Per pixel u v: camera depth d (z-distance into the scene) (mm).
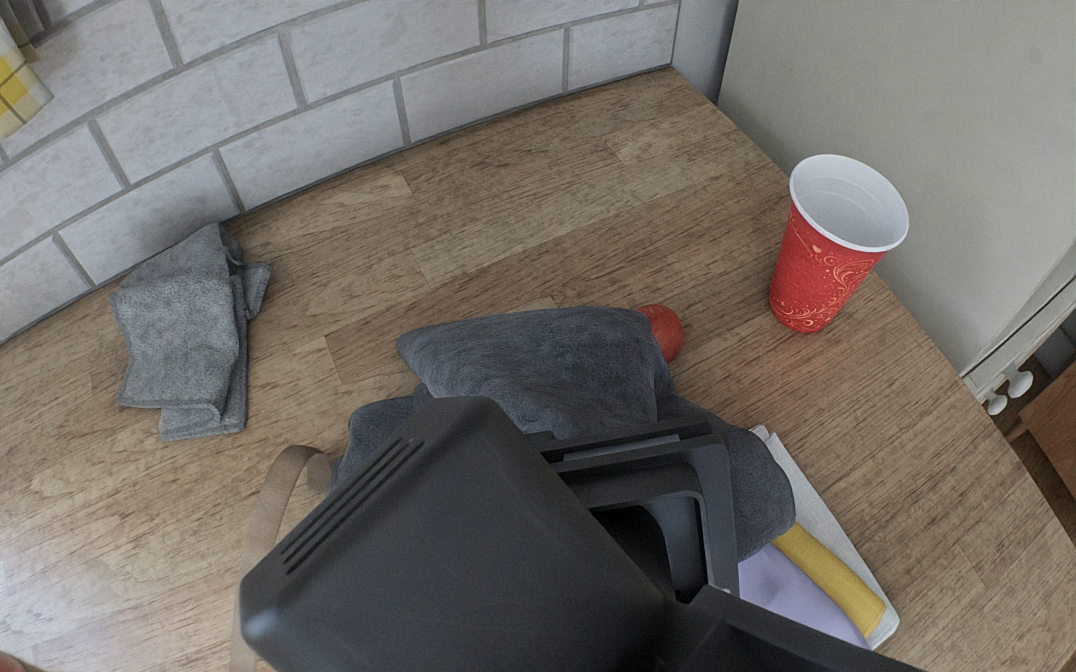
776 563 328
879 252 348
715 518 214
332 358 426
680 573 221
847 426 403
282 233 485
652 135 547
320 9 391
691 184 515
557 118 556
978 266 428
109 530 352
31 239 381
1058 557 345
